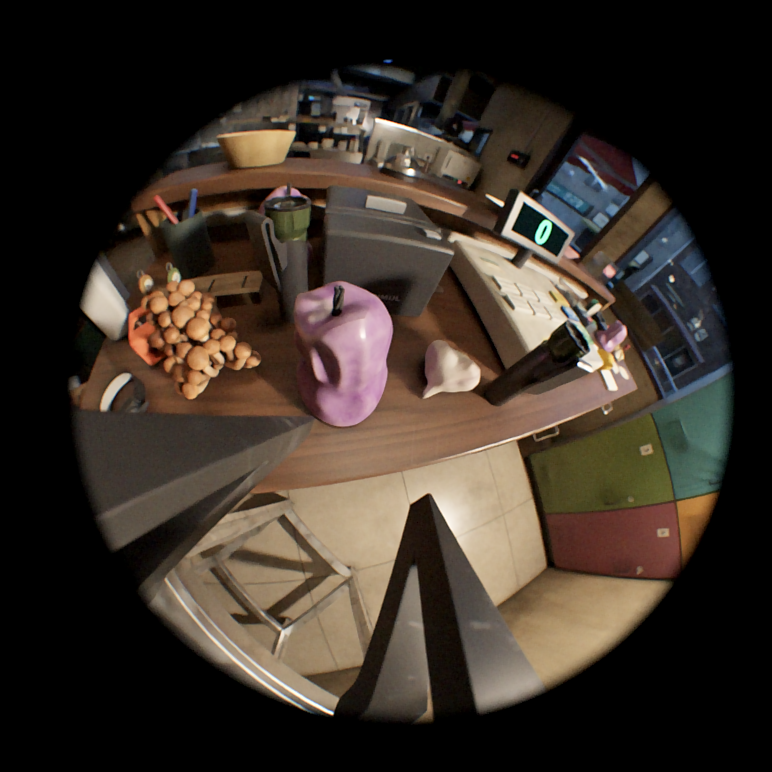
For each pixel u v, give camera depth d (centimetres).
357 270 19.6
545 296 35.8
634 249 70.1
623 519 64.1
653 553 43.3
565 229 30.9
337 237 15.6
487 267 33.2
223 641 7.9
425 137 136.0
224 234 27.1
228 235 27.2
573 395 35.7
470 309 35.3
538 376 19.6
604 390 43.6
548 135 80.4
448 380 21.7
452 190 37.3
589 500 85.4
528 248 34.4
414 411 23.2
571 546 90.4
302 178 21.0
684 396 43.0
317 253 30.6
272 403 18.8
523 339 26.2
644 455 59.5
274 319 22.7
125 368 13.2
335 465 18.3
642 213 54.6
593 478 84.9
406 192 27.3
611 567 62.1
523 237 32.1
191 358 10.7
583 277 52.0
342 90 143.6
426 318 30.4
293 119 94.5
